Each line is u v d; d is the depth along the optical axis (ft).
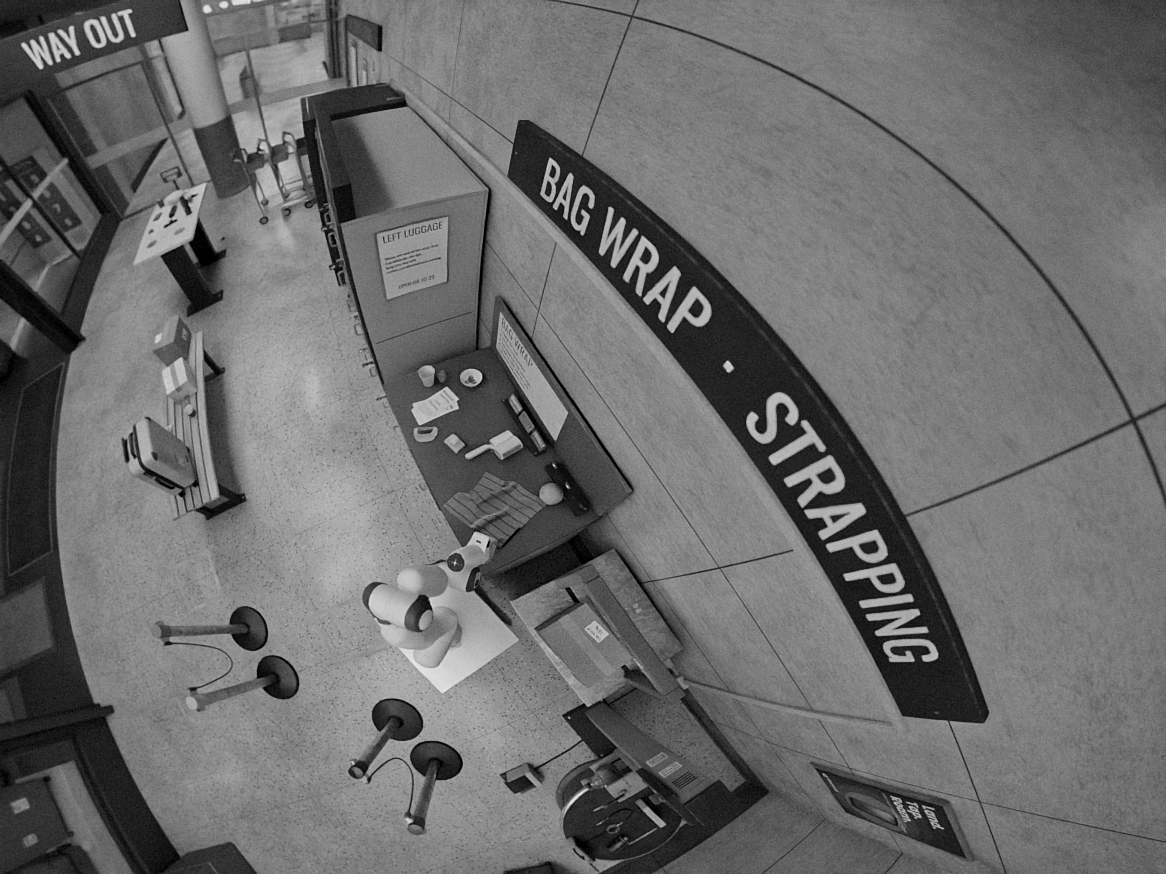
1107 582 0.904
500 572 7.237
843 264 1.777
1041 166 0.673
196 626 4.176
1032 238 0.872
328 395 8.733
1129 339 0.665
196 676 4.897
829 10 0.852
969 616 1.749
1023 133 0.651
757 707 4.849
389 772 5.484
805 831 4.318
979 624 1.682
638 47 1.780
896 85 0.931
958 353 1.444
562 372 5.303
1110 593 0.885
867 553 2.289
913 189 1.218
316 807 4.465
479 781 5.922
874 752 2.865
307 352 9.015
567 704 7.239
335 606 6.861
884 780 2.792
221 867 2.404
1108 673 0.839
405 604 3.099
